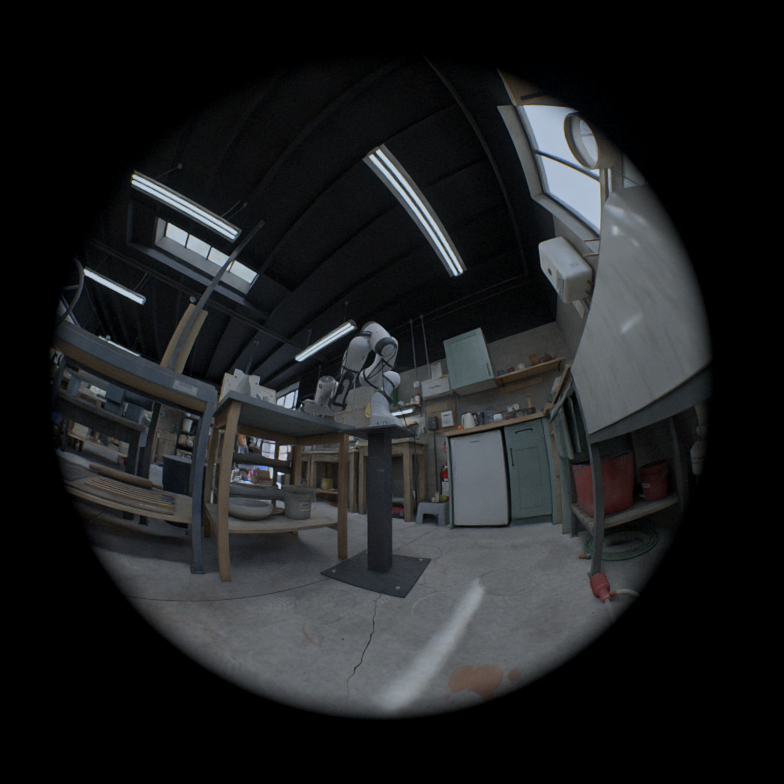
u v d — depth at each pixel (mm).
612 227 129
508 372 2027
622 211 94
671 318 82
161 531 564
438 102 674
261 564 696
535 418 1349
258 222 1779
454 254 1810
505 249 2074
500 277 2538
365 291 3010
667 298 79
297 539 1181
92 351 281
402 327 3502
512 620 287
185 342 1082
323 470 3448
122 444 1183
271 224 1846
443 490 2035
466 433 1723
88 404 394
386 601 530
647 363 156
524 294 2231
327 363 4635
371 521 910
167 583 251
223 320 3324
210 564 519
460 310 2842
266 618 325
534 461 1267
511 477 1336
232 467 3138
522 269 2322
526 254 1923
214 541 765
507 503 1298
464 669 155
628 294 163
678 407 91
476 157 1143
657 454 386
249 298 2925
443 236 1634
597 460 476
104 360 334
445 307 3040
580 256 771
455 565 799
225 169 1043
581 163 224
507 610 344
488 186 1416
